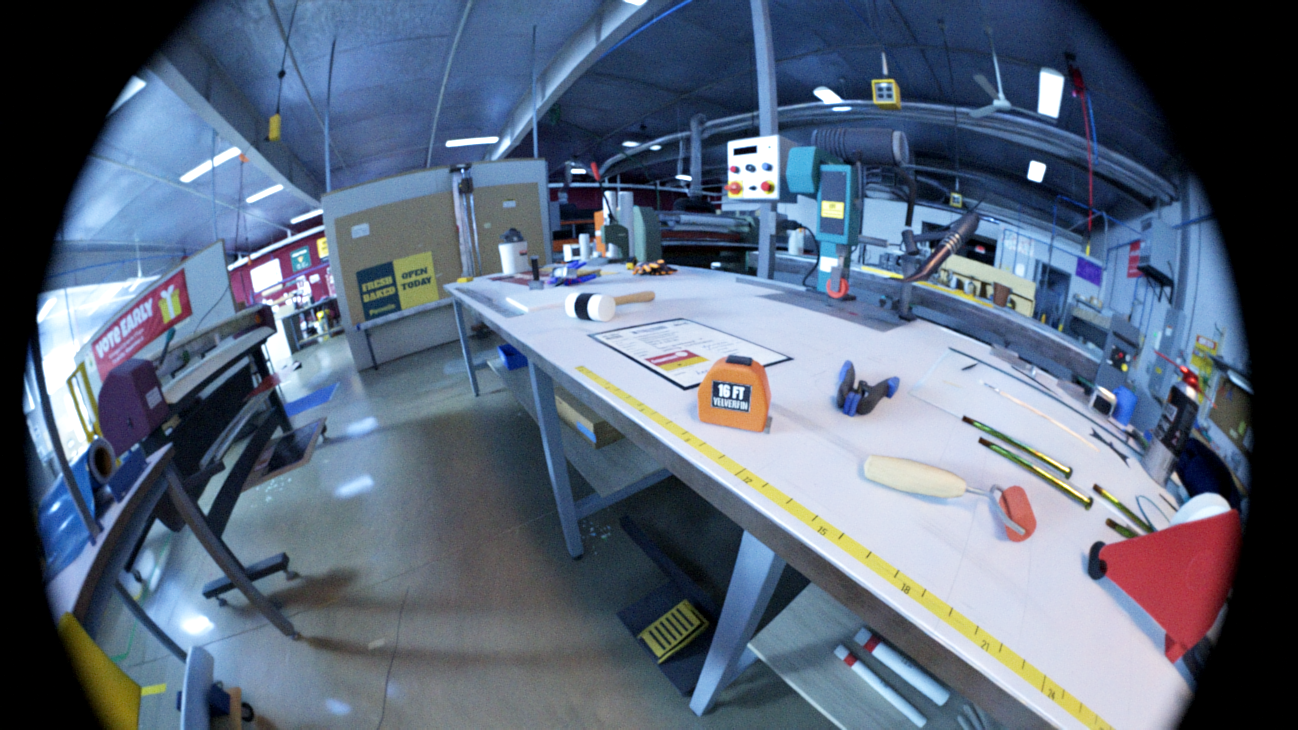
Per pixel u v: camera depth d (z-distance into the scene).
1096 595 0.092
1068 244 3.866
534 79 2.837
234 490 0.943
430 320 3.647
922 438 0.319
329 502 1.431
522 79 3.755
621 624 1.001
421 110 3.762
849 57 2.607
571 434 1.479
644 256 3.431
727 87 4.512
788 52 2.940
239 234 4.309
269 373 1.543
